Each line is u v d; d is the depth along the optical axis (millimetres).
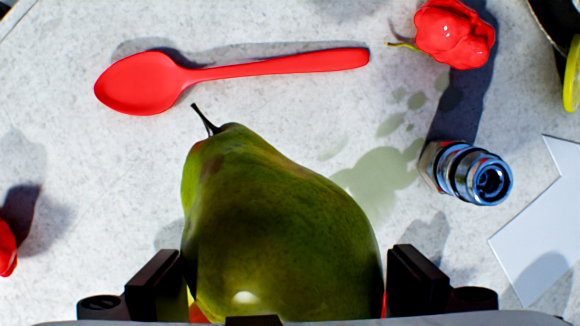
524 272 281
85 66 244
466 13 221
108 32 242
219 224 120
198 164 146
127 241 261
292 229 116
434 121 262
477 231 275
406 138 263
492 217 274
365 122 260
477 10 254
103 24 241
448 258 276
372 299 125
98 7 239
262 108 255
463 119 263
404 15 252
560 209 276
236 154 139
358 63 250
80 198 256
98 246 261
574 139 271
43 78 243
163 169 256
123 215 259
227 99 253
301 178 134
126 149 253
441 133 264
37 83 243
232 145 145
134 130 252
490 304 91
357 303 119
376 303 127
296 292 112
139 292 103
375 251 136
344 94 257
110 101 238
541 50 260
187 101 251
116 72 237
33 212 255
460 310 90
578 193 276
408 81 258
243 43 249
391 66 256
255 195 123
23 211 254
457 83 260
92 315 89
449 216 272
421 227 272
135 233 261
